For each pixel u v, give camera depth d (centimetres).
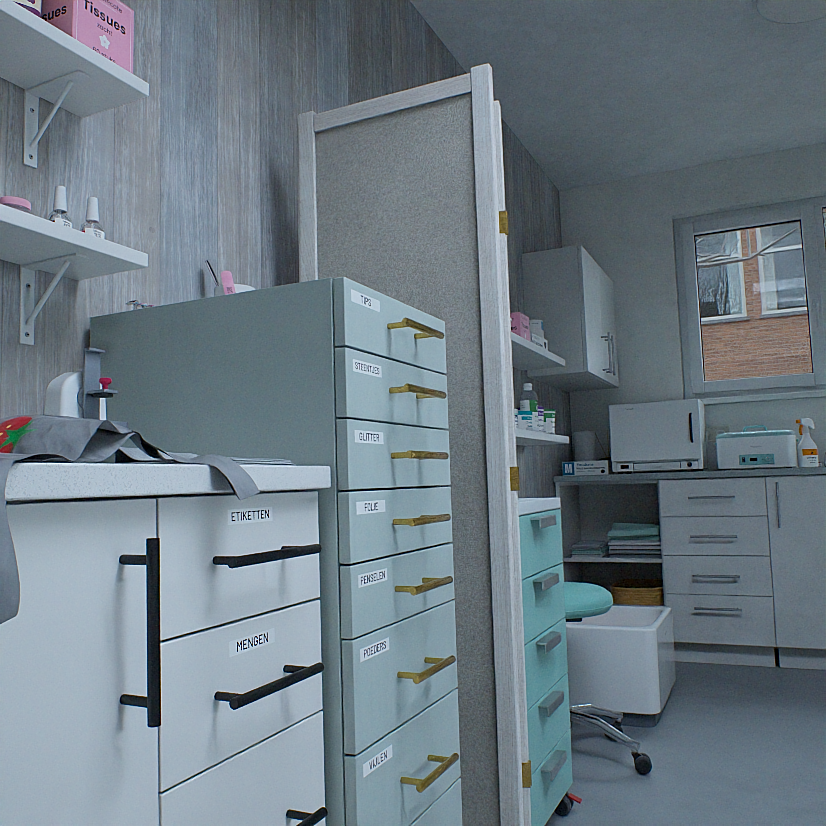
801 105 342.5
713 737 252.6
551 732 188.0
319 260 167.4
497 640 143.8
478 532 147.7
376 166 162.9
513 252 349.4
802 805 198.0
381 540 110.5
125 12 121.1
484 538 147.1
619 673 268.3
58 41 106.5
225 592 85.0
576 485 416.1
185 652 78.7
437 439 131.3
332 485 104.1
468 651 146.9
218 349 113.9
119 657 70.8
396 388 115.3
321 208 168.1
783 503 337.7
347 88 215.1
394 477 115.6
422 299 156.1
